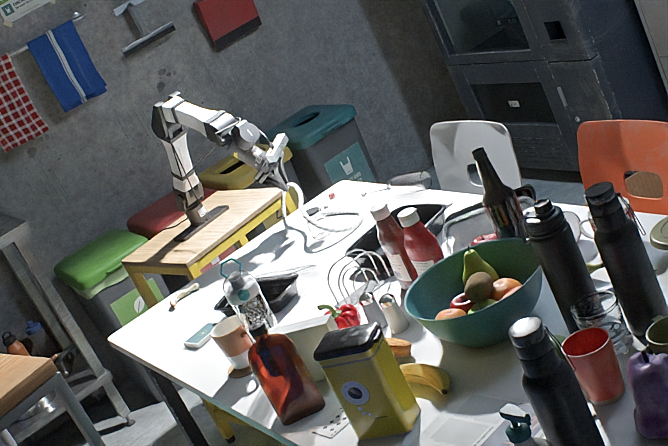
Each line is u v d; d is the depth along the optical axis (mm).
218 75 4692
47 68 4246
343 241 2840
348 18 4990
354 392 1895
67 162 4394
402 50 5154
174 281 4429
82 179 4432
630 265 1788
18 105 4186
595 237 1804
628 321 1853
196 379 2477
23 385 2220
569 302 1896
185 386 2507
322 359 1878
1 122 4172
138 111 4525
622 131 2594
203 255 3226
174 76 4591
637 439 1616
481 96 4632
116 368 4579
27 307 4366
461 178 3175
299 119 4662
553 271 1877
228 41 4662
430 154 5289
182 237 3388
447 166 3203
